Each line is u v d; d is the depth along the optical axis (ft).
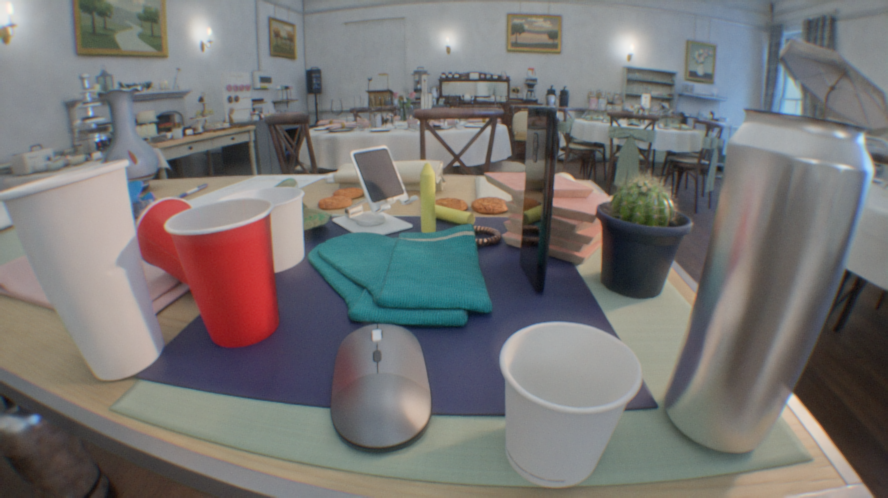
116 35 8.714
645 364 0.777
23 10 5.749
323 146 6.876
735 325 0.460
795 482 0.438
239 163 13.285
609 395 0.560
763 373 0.440
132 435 0.551
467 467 0.557
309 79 20.179
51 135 7.302
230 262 0.743
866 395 3.225
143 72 10.163
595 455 0.487
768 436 0.536
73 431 0.577
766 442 0.525
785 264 0.392
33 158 5.843
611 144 10.849
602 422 0.443
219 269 0.736
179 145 9.193
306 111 22.085
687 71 18.295
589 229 1.285
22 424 1.696
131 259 0.687
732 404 0.477
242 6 14.657
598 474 0.527
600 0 17.814
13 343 0.742
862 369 3.660
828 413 3.135
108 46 8.527
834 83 9.743
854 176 0.322
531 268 1.124
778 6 15.275
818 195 0.347
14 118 6.179
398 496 0.508
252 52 16.073
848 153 0.323
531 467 0.509
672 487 0.485
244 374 0.743
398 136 6.465
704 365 0.514
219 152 13.380
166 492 2.616
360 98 21.665
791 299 0.396
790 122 0.365
